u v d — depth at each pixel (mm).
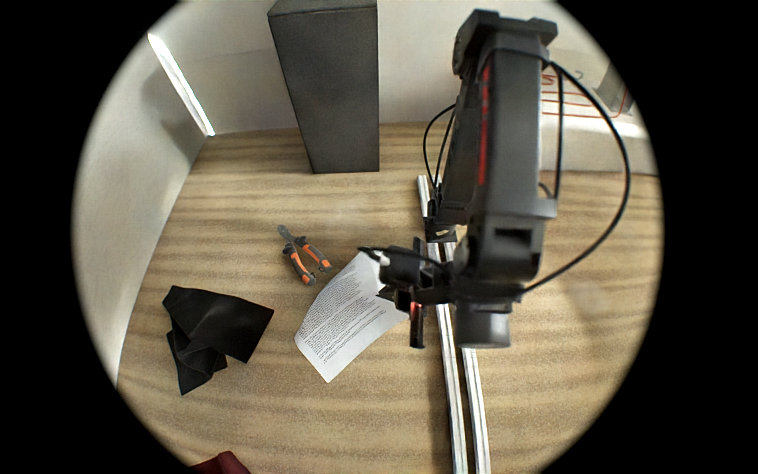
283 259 598
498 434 400
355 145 644
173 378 466
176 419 424
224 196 708
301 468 388
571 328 483
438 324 505
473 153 379
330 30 419
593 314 493
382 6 587
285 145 806
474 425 398
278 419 430
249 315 529
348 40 435
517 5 558
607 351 450
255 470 384
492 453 385
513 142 232
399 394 446
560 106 223
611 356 444
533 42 217
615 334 465
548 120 560
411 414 428
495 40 221
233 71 723
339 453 400
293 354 489
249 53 681
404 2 578
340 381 462
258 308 538
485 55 238
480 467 360
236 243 626
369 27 416
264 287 564
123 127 521
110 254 495
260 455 398
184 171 754
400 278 311
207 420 427
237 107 831
